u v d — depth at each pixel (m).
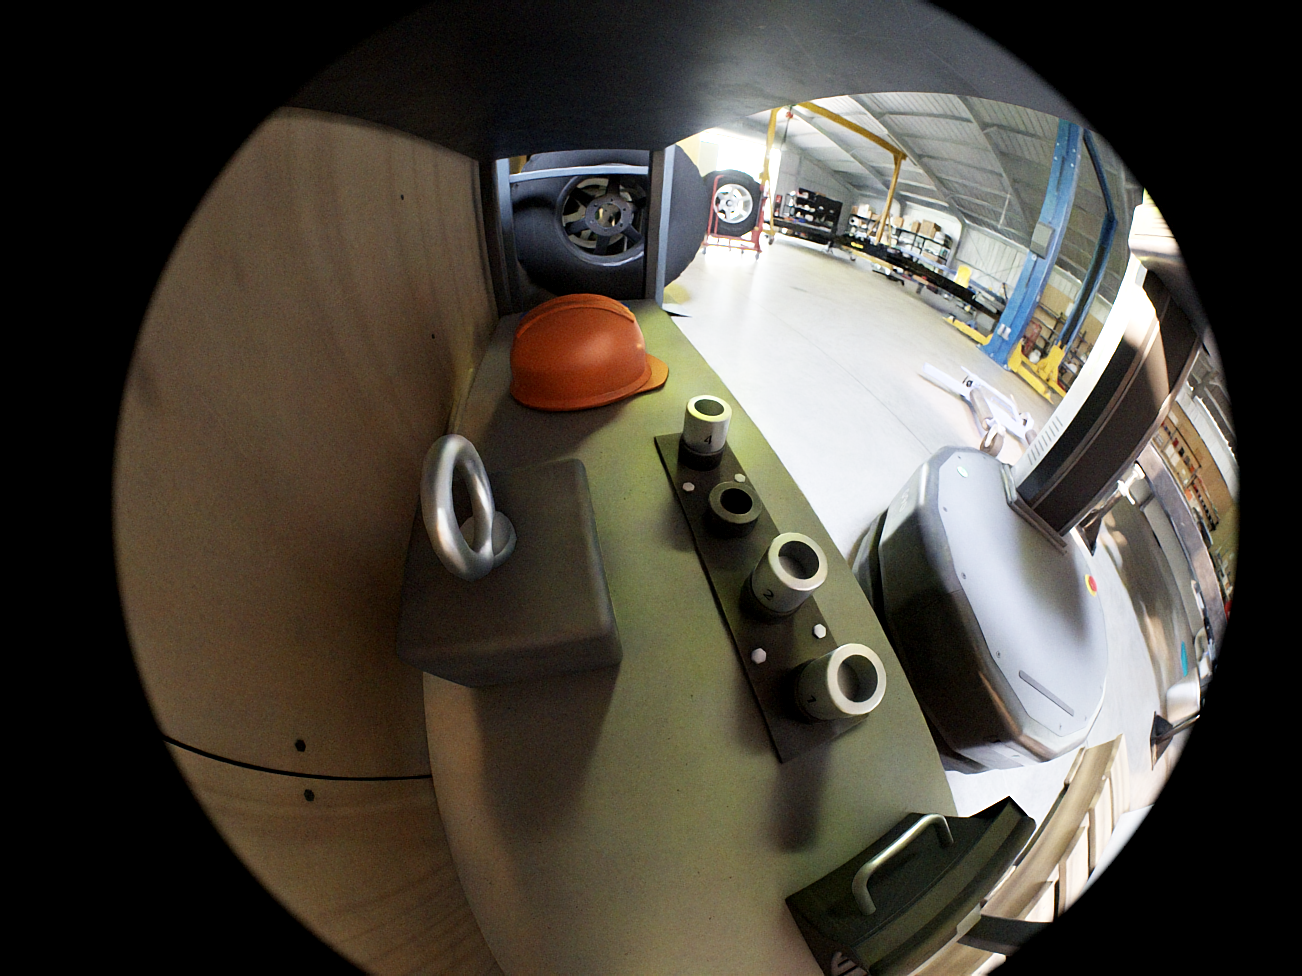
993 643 0.213
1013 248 4.056
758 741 0.228
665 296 1.436
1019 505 0.337
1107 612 0.440
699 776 0.207
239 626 0.061
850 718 0.233
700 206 0.926
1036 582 0.259
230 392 0.062
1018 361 2.088
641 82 0.152
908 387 1.123
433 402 0.414
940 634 0.257
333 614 0.157
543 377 0.442
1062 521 0.283
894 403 0.997
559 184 0.736
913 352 1.498
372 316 0.229
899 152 3.239
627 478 0.406
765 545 0.351
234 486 0.073
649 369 0.560
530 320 0.412
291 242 0.073
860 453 0.774
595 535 0.228
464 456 0.170
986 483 0.375
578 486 0.246
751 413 0.831
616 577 0.320
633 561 0.333
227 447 0.065
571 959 0.070
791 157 7.201
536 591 0.189
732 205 2.457
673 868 0.151
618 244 1.494
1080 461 0.225
